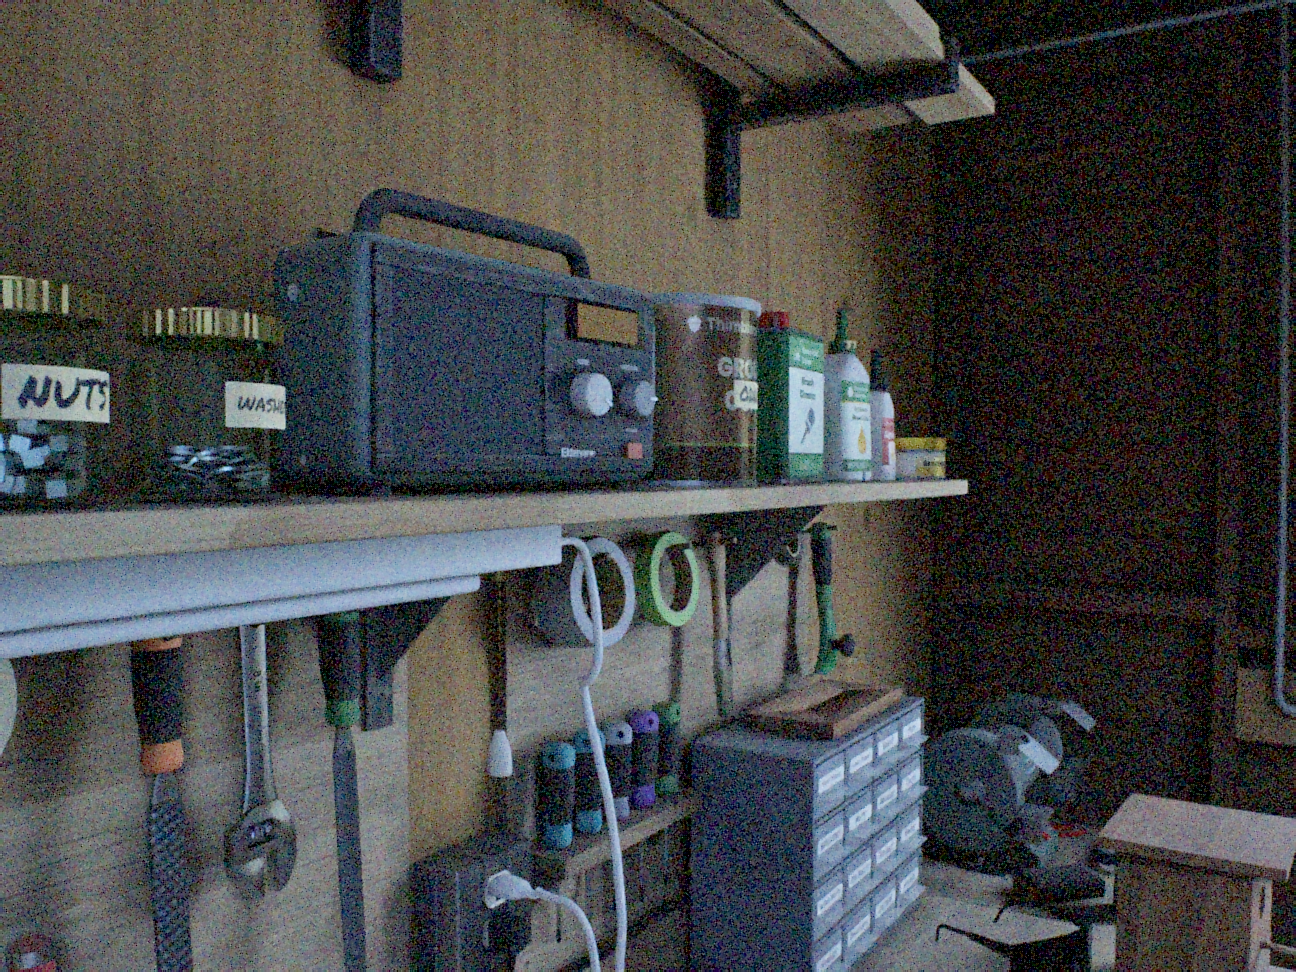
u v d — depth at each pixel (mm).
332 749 839
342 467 630
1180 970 1143
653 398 811
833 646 1538
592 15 1137
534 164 1059
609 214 1170
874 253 1845
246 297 779
